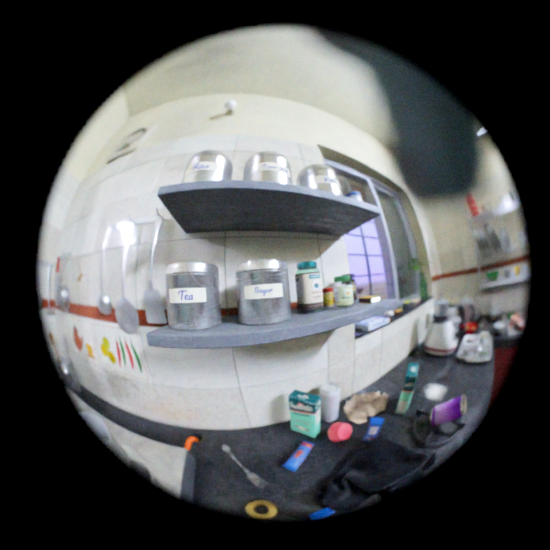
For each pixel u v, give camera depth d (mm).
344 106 676
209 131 426
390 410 268
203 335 177
